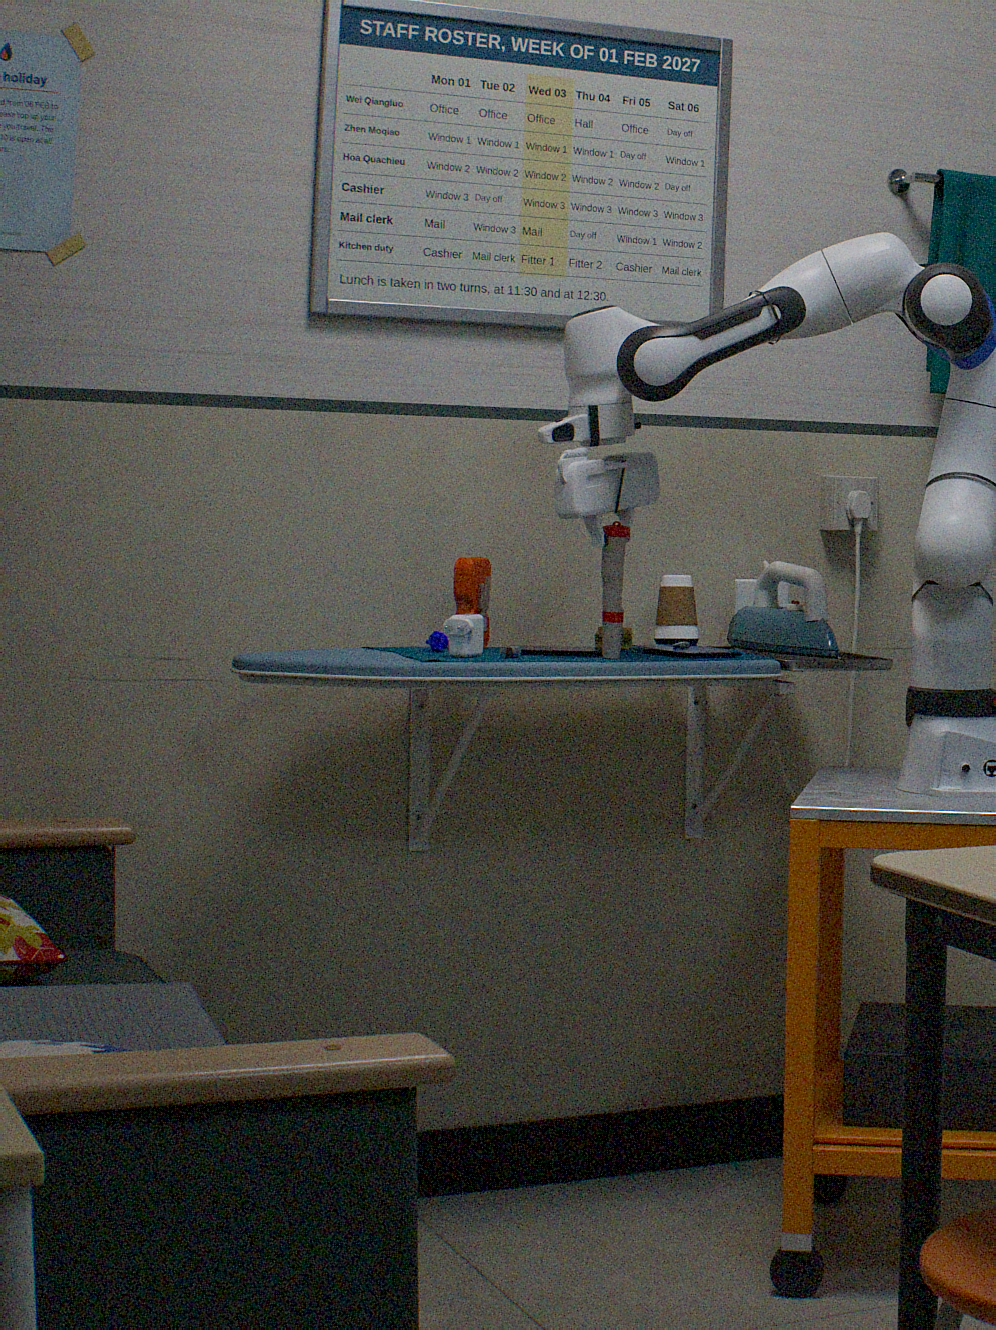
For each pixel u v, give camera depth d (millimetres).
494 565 3358
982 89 3809
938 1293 1762
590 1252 3075
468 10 3318
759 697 3589
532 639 3389
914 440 3739
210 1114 1757
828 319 3123
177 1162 1737
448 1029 3312
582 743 3431
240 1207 1764
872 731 3696
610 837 3454
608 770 3453
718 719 3551
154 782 3087
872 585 3697
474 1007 3334
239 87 3153
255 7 3164
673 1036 3506
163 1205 1730
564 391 3418
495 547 3359
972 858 2026
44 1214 1679
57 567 3018
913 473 3738
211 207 3133
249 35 3160
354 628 3244
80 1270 1693
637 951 3475
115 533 3061
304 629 3204
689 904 3523
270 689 3177
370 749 3255
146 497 3085
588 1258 3050
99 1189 1703
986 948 1917
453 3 3322
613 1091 3451
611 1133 3436
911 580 3735
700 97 3525
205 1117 1754
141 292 3081
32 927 2617
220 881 3135
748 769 3578
